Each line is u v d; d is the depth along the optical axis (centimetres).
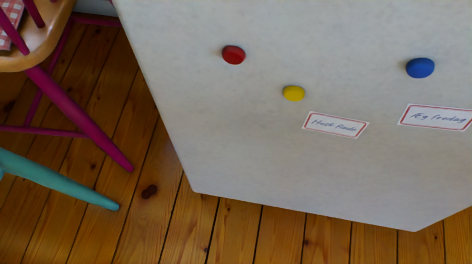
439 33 30.2
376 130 46.3
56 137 104.3
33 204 95.7
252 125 51.8
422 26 29.9
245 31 34.7
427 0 27.5
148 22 36.2
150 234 91.4
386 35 31.6
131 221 93.0
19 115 107.9
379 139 48.2
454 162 49.8
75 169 99.7
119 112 107.3
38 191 97.3
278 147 56.7
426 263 86.3
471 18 28.2
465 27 29.1
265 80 41.3
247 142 57.3
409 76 35.8
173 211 93.8
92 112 107.6
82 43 119.3
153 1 33.4
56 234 92.1
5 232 92.7
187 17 34.5
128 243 90.6
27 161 65.0
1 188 98.0
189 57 40.2
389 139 47.7
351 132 48.0
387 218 78.3
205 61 40.3
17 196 96.8
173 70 43.1
